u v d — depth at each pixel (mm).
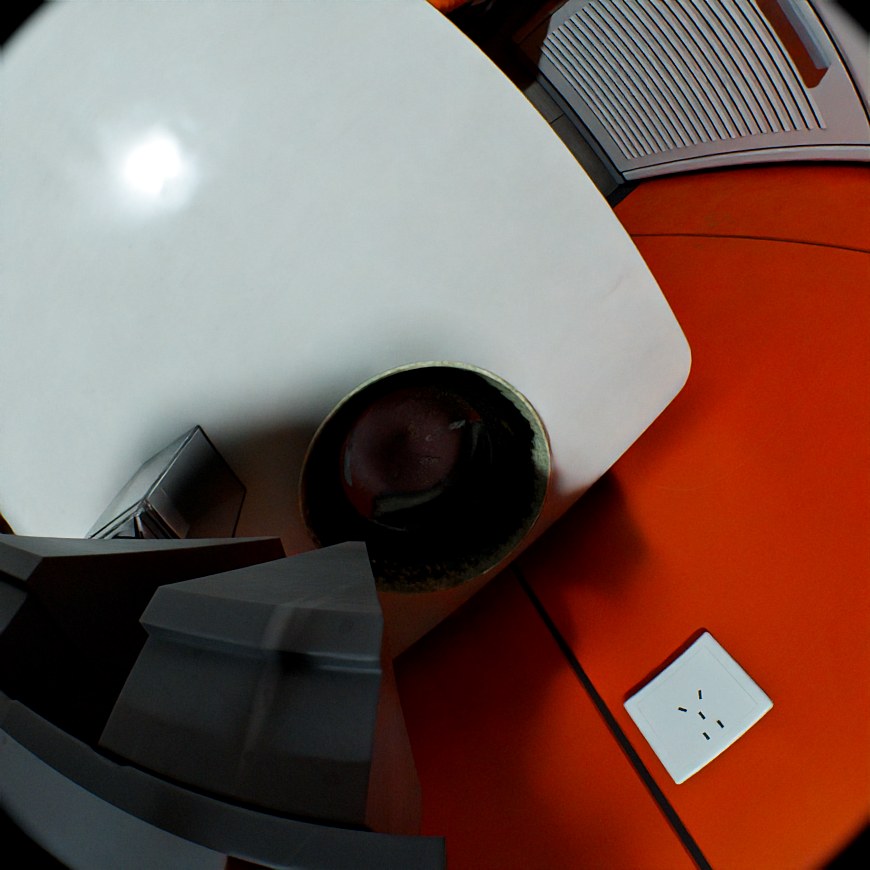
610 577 362
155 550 64
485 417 334
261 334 288
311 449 249
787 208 463
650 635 294
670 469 390
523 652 370
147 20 160
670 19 419
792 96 365
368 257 288
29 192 186
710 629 260
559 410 372
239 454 315
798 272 390
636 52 556
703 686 226
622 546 375
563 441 385
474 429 343
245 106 222
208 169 234
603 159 984
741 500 308
